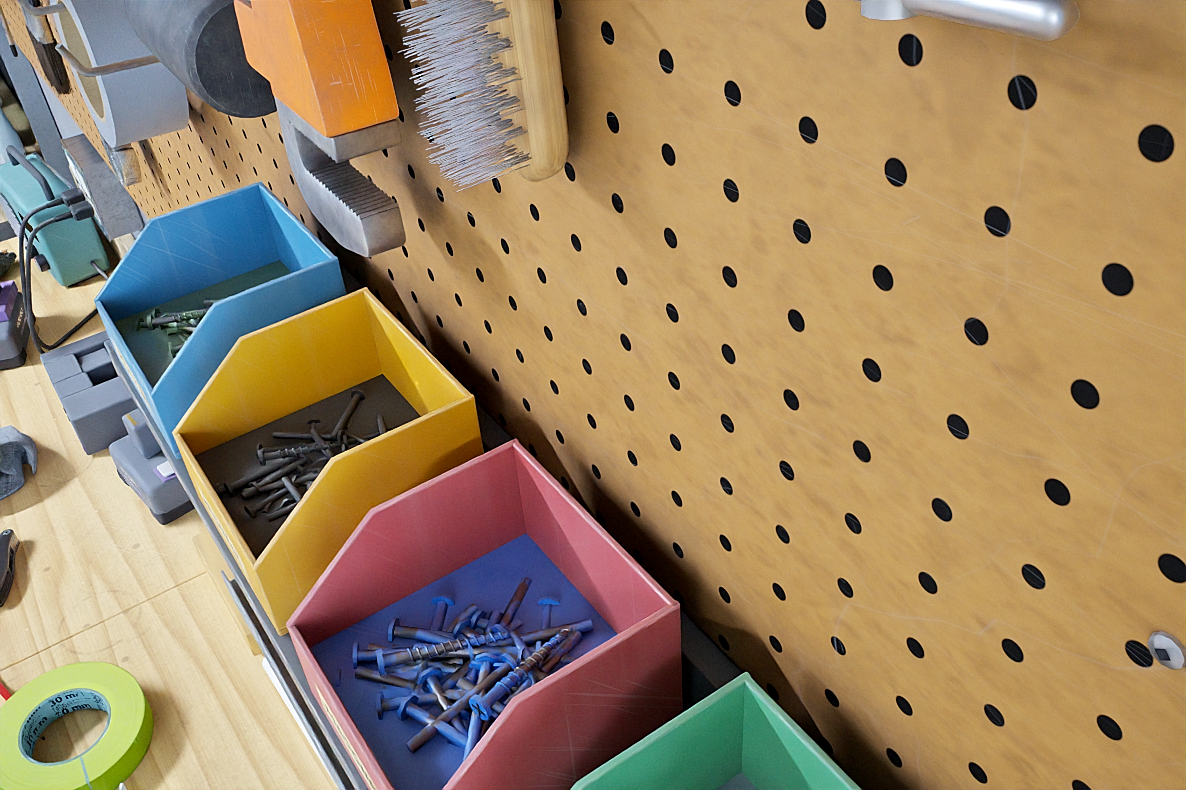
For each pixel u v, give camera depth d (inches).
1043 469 8.66
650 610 14.62
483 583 17.02
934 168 8.34
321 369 20.47
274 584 17.12
